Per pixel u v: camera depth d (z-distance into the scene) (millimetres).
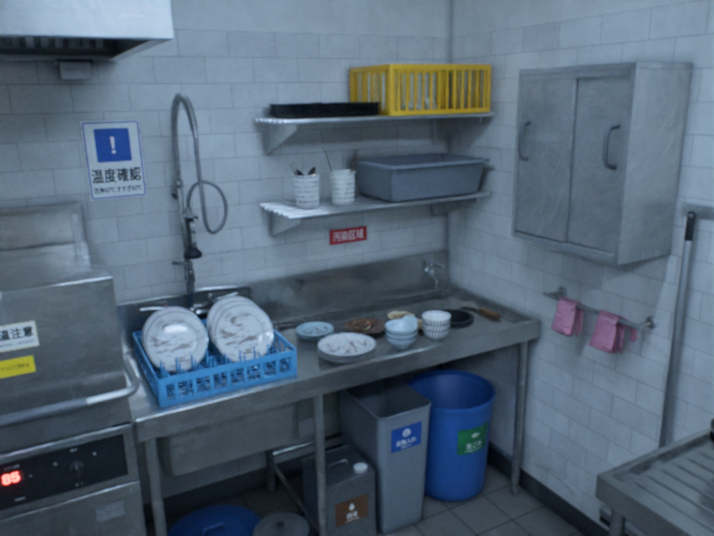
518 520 2736
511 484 2925
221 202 2596
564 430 2653
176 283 2582
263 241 2727
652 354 2205
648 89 1850
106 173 2352
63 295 1773
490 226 2890
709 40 1865
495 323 2734
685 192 2005
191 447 2142
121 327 2493
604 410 2440
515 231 2363
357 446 2723
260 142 2618
